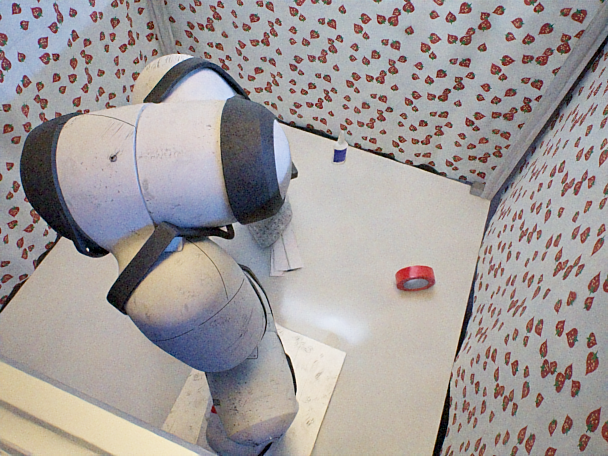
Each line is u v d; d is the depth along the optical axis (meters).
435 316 1.018
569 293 0.555
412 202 1.178
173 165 0.323
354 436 0.883
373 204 1.169
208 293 0.355
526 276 0.752
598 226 0.563
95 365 0.933
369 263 1.081
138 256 0.341
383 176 1.218
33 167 0.330
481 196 1.188
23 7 0.800
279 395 0.549
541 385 0.561
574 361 0.501
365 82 1.071
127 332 0.972
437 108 1.056
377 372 0.949
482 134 1.068
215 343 0.400
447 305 1.033
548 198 0.770
